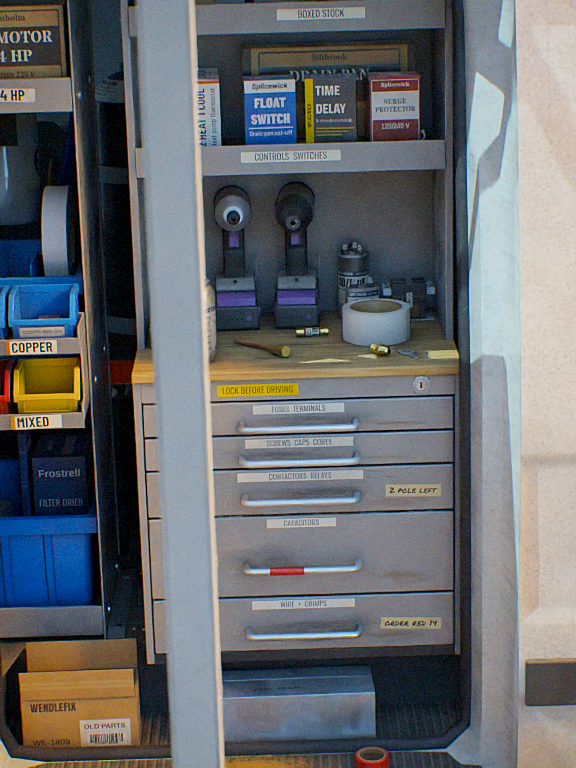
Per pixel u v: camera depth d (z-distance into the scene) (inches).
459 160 105.26
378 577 112.39
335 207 119.76
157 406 45.22
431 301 121.63
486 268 103.20
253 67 113.97
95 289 117.00
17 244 122.86
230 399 109.14
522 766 106.22
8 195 122.32
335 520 111.29
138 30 42.67
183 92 43.09
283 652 113.85
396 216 119.99
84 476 121.51
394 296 118.18
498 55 101.47
